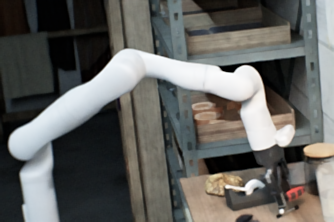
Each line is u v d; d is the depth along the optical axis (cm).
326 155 234.6
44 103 747.1
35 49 684.5
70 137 687.8
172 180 382.2
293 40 274.4
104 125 714.1
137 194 376.7
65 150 653.7
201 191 250.3
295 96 306.3
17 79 686.2
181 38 257.3
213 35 264.9
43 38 683.3
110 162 614.9
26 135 240.8
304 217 224.1
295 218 224.0
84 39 719.8
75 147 659.2
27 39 681.4
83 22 716.4
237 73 215.2
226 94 216.3
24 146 242.0
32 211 249.1
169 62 223.2
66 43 715.9
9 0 702.4
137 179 375.1
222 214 231.5
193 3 349.1
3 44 679.2
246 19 307.4
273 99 300.9
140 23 364.1
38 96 744.9
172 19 255.6
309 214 225.7
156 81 370.9
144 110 373.0
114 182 571.7
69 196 552.3
